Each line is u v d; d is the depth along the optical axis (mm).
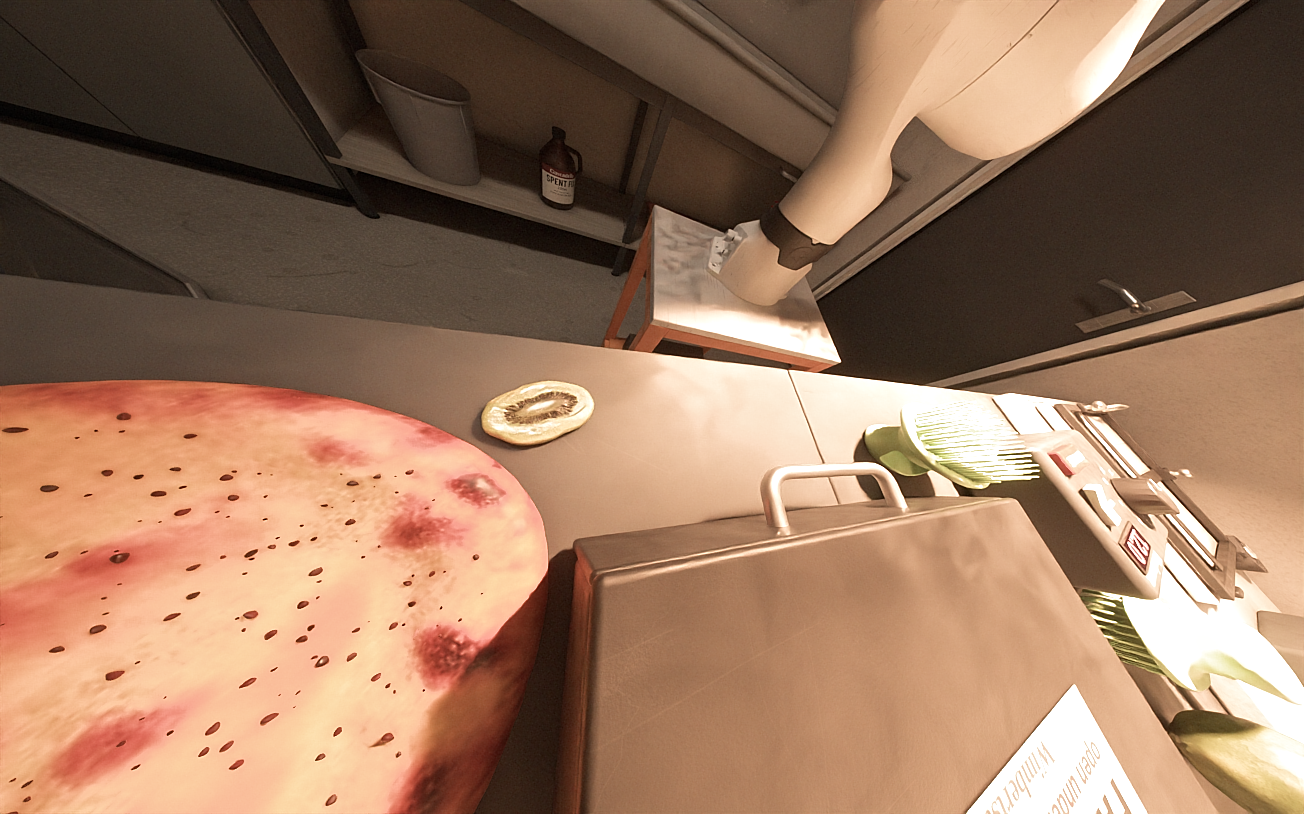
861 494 200
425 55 930
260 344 104
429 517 87
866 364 1221
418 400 116
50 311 87
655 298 382
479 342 139
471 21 871
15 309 85
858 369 1252
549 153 949
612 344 911
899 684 78
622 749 51
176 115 707
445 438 102
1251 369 516
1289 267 521
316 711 69
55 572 61
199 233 766
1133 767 100
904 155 1087
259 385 99
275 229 850
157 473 72
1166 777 104
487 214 1235
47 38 580
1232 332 533
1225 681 264
